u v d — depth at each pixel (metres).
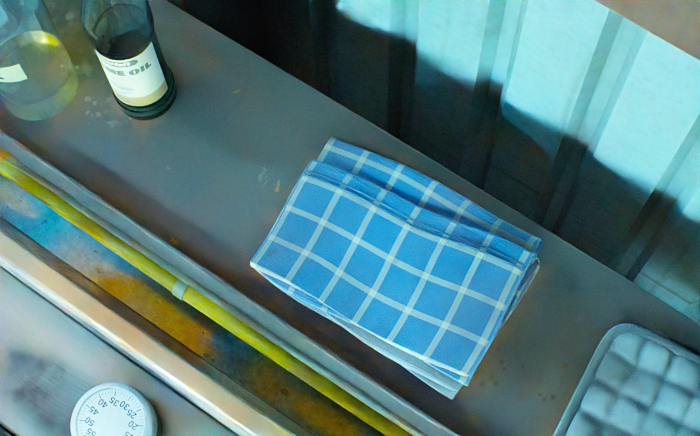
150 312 1.956
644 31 0.778
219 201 0.926
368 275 0.872
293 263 0.875
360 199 0.894
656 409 0.847
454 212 0.891
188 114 0.955
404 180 0.902
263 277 0.902
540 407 0.860
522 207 1.157
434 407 0.862
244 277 0.902
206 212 0.923
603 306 0.886
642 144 0.903
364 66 1.104
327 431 1.876
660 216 1.014
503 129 1.035
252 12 1.142
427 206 0.894
